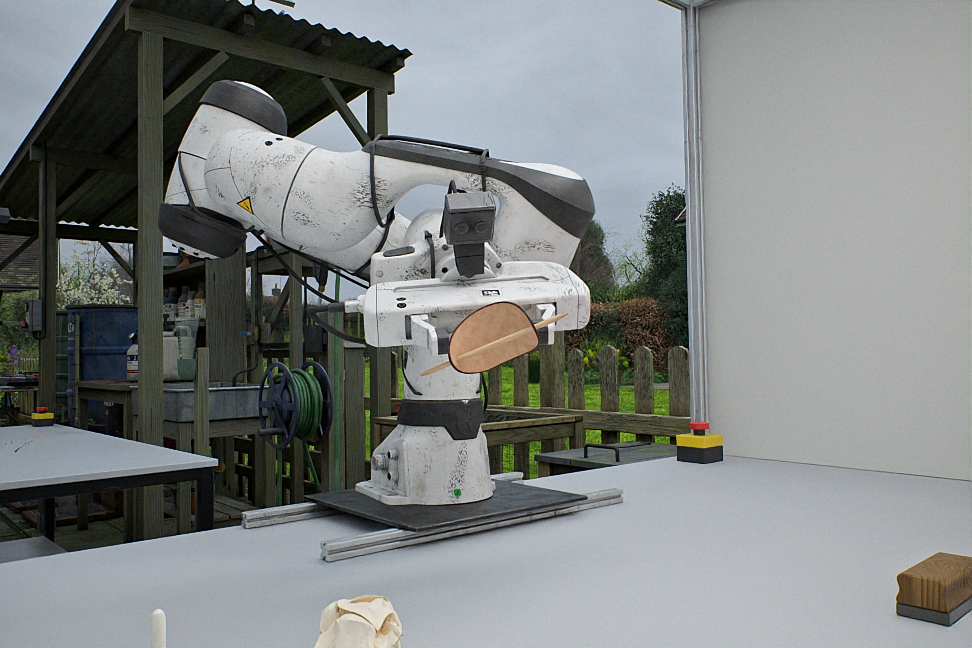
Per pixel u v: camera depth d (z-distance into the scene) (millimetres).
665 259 30409
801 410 1564
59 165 5032
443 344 623
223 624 676
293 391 2843
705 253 1741
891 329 1431
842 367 1501
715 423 1717
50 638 648
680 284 22441
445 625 665
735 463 1575
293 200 826
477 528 1007
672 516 1084
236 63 3761
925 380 1386
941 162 1369
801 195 1568
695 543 932
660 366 22231
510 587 769
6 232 6098
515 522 1049
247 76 3889
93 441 2649
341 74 3656
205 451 2640
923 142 1392
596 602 719
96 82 3843
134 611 714
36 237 6180
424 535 958
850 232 1491
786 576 792
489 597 739
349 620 549
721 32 1715
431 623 670
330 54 3709
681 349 2615
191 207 885
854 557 859
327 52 3705
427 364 1079
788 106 1592
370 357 3758
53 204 4527
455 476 1069
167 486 3992
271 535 1007
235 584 794
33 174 5208
